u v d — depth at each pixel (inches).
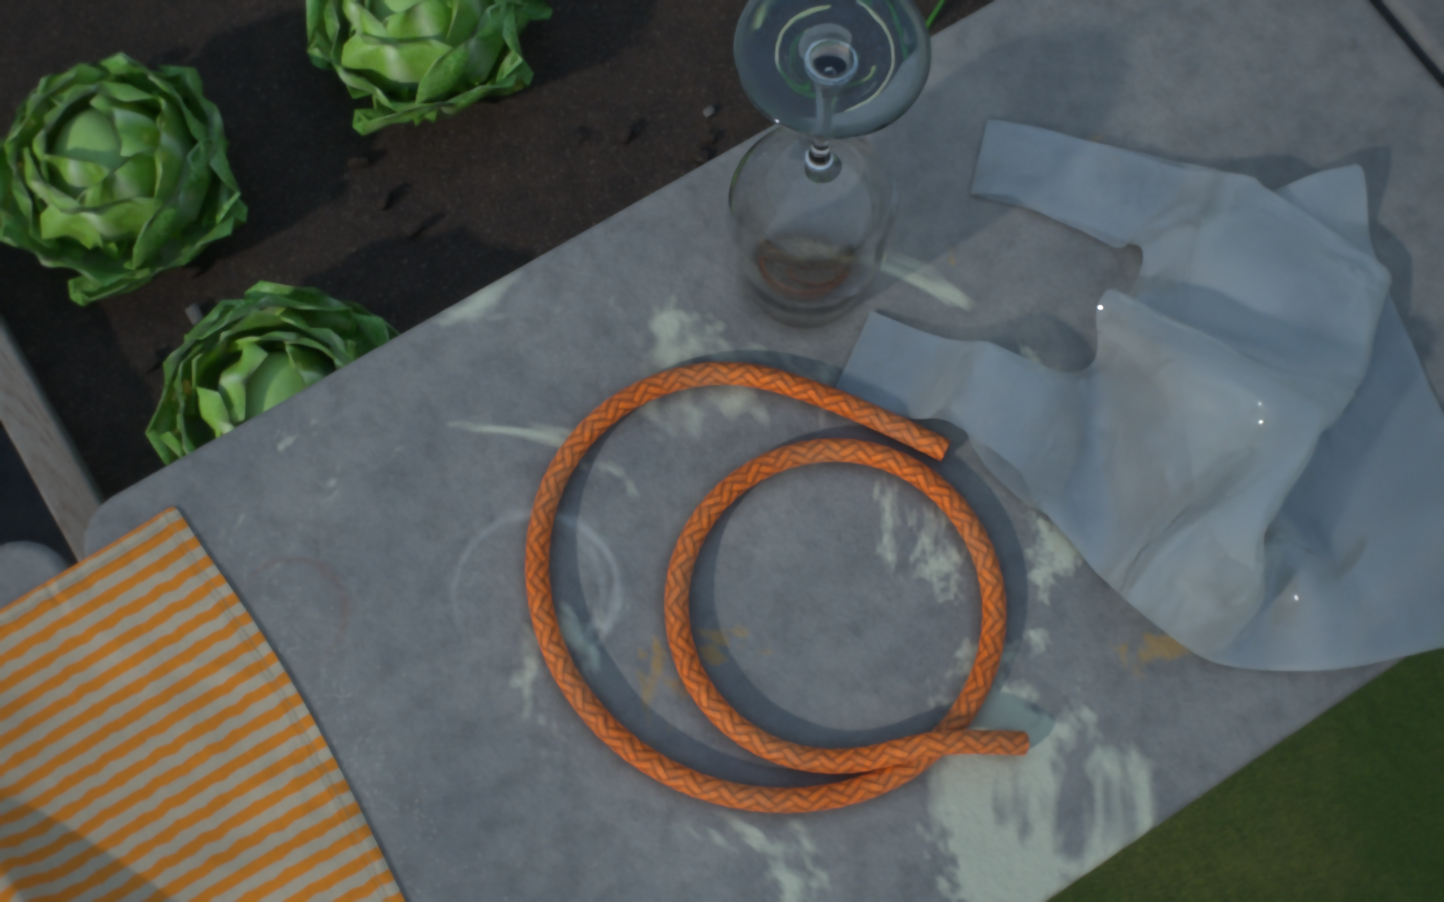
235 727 35.71
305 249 55.85
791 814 35.39
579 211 56.51
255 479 37.30
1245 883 69.60
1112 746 35.86
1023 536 37.12
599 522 37.11
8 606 36.38
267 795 35.32
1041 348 38.36
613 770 35.60
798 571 36.85
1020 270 38.89
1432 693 71.89
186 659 36.10
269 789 35.35
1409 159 39.79
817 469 37.50
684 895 34.90
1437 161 39.78
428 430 37.66
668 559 36.89
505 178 56.74
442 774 35.54
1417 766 71.02
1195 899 69.40
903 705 36.05
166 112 53.03
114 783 35.35
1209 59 40.47
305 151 57.01
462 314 38.44
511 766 35.60
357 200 56.56
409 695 36.00
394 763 35.59
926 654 36.37
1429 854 70.01
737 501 37.28
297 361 50.87
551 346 38.25
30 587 36.56
